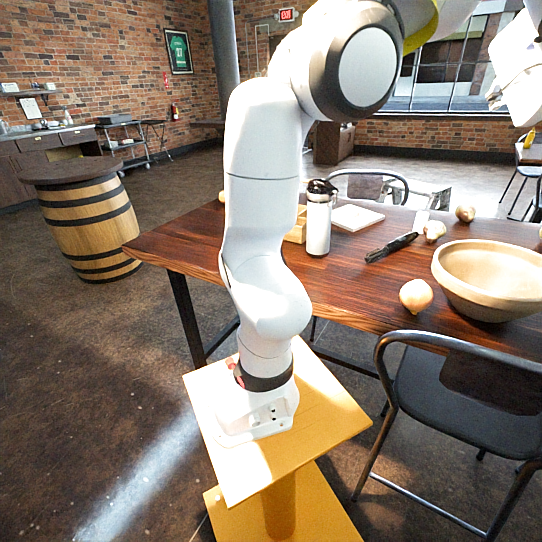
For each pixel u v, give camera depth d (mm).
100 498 1281
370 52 304
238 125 374
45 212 2289
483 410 868
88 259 2454
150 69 6131
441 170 5183
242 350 589
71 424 1567
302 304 447
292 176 411
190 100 7173
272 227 433
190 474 1345
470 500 1223
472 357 629
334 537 1132
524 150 2900
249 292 459
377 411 1559
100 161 2460
